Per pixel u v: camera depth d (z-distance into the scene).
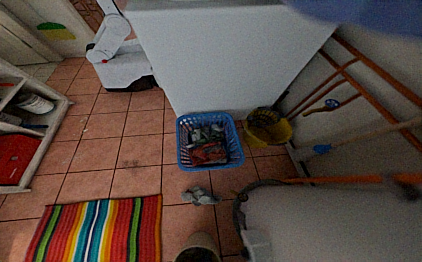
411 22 0.126
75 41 1.626
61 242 0.795
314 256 0.254
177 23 0.441
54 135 1.181
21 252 0.778
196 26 0.454
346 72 0.574
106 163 1.047
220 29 0.470
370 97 0.501
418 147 0.403
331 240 0.243
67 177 0.994
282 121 0.980
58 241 0.798
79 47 1.697
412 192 0.225
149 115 1.288
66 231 0.823
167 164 1.041
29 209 0.890
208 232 0.820
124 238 0.803
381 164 0.525
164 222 0.847
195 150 0.938
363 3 0.143
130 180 0.980
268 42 0.531
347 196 0.315
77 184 0.968
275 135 1.075
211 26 0.458
